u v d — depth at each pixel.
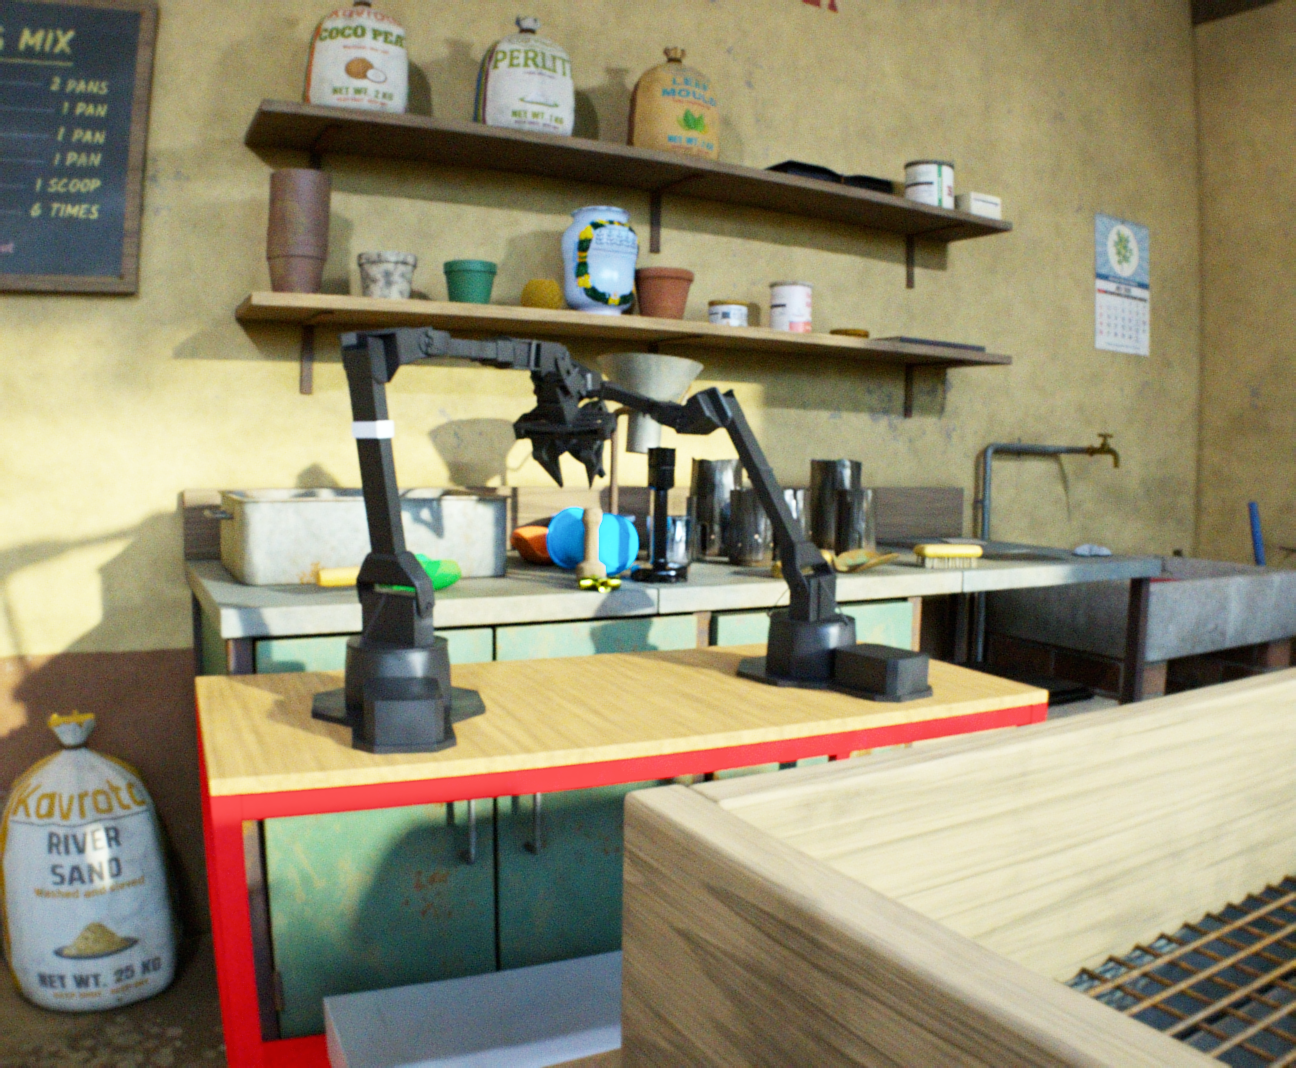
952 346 2.591
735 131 2.509
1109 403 3.259
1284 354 3.205
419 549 1.732
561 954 1.666
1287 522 3.221
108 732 1.932
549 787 1.078
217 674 1.684
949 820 0.372
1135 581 2.361
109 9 1.781
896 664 1.313
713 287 2.513
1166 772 0.438
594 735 1.144
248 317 1.961
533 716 1.219
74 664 1.893
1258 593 2.763
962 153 2.875
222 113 1.939
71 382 1.853
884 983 0.220
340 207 2.075
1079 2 3.097
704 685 1.403
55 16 1.734
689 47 2.429
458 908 1.574
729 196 2.438
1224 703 0.458
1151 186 3.315
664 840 0.306
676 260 2.459
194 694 2.012
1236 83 3.272
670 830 0.303
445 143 2.009
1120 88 3.213
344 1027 1.299
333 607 1.447
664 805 0.316
